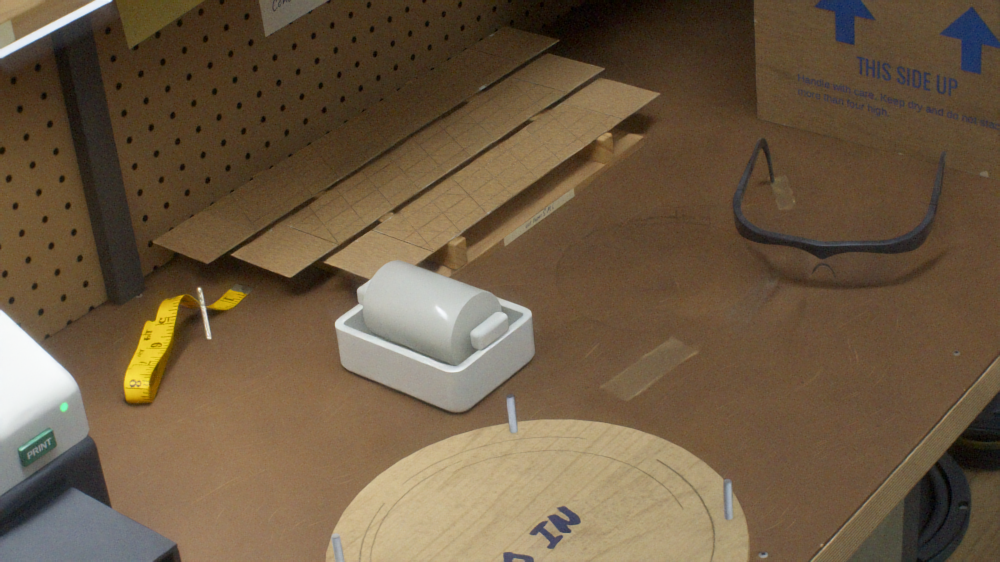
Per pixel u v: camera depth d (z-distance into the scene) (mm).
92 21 1559
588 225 1690
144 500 1413
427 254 1605
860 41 1714
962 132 1692
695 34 2001
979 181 1693
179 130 1671
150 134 1645
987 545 1868
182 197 1696
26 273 1576
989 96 1656
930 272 1575
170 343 1579
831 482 1356
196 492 1416
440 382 1457
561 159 1723
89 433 1492
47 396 1306
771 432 1413
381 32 1845
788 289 1574
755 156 1656
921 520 1757
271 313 1616
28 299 1585
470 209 1662
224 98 1704
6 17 1182
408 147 1769
